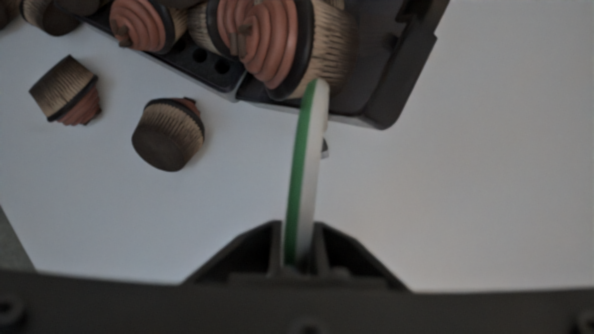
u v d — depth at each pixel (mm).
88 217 451
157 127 388
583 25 452
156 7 343
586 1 453
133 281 60
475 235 439
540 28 452
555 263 435
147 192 451
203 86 434
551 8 454
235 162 451
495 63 451
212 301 59
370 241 442
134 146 411
